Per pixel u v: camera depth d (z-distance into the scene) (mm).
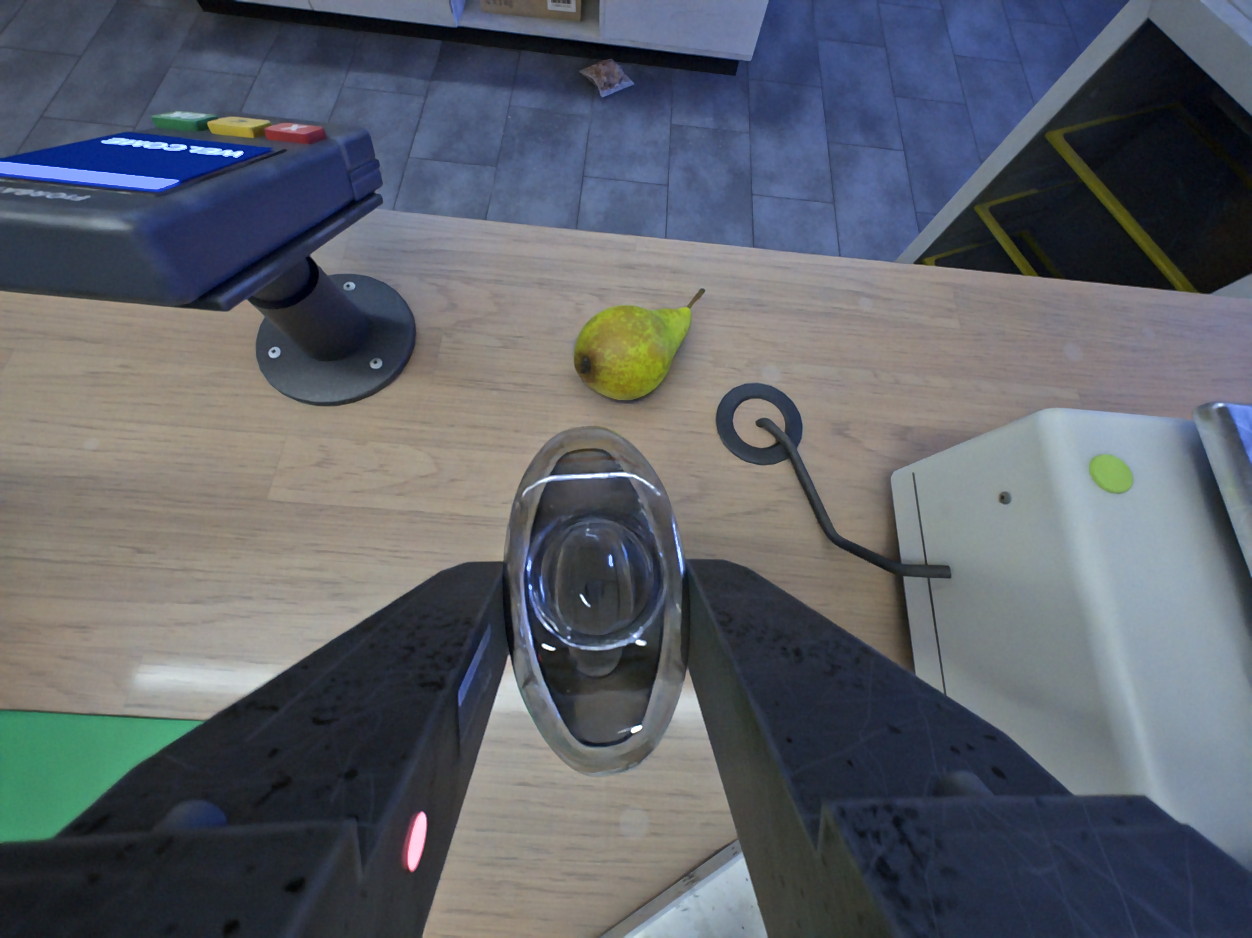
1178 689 153
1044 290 357
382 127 1576
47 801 214
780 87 1780
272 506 266
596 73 1680
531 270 330
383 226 334
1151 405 329
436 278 323
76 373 283
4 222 133
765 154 1659
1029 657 184
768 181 1618
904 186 1655
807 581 273
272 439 278
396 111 1604
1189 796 143
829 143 1699
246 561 255
